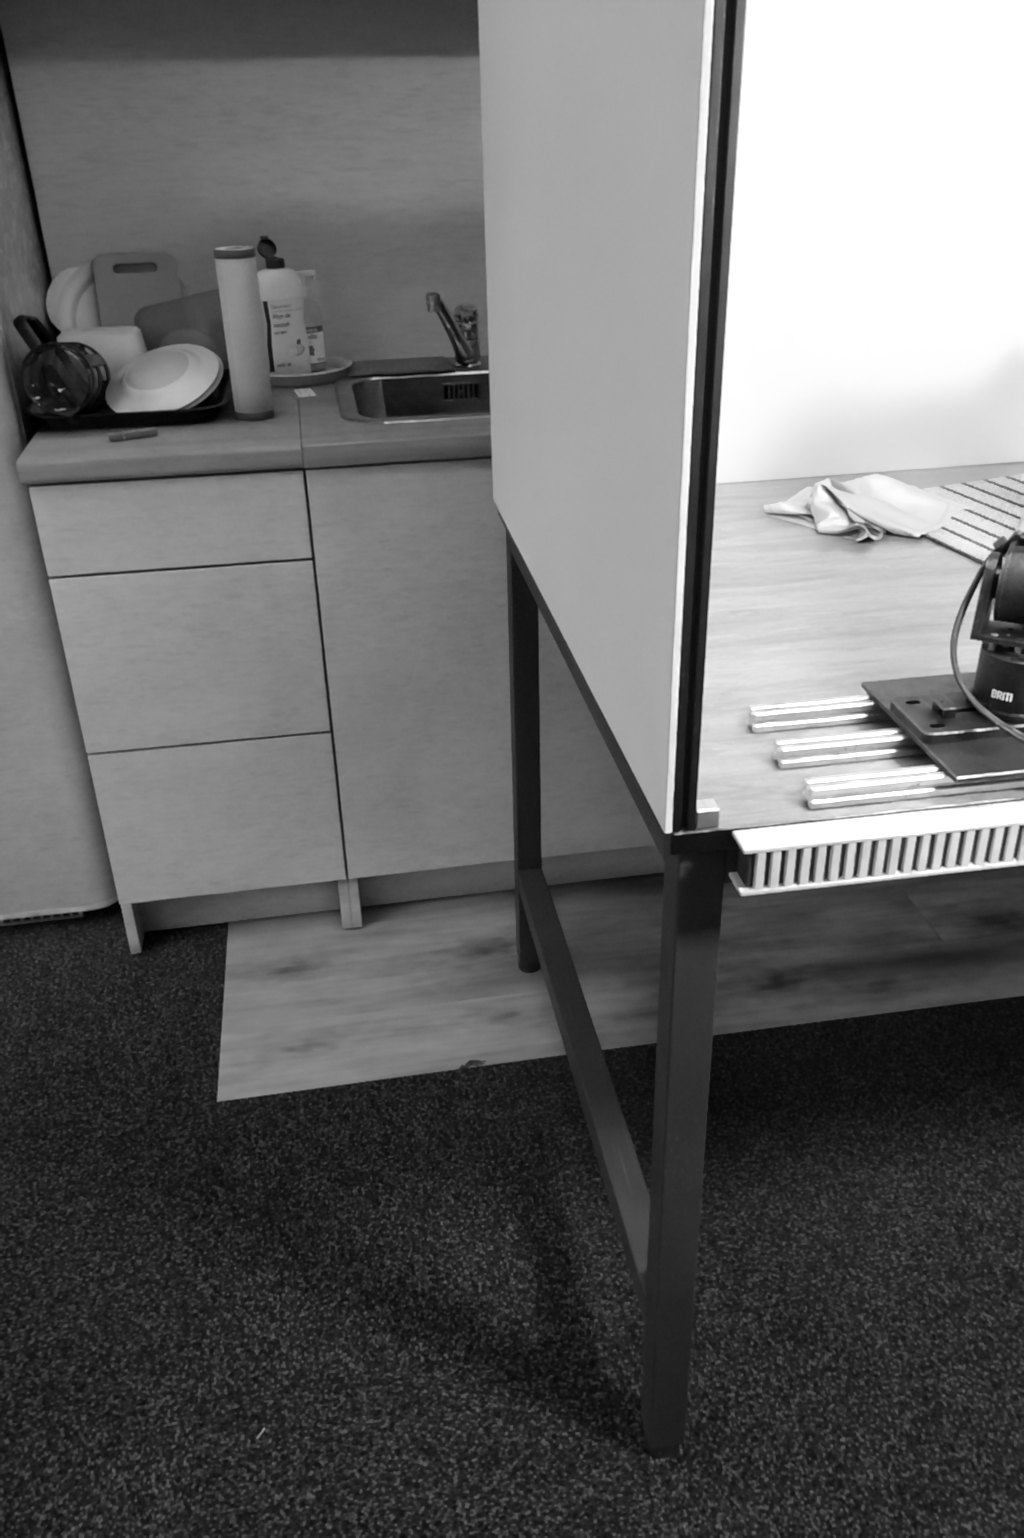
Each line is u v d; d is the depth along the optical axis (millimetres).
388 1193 1737
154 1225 1699
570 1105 1878
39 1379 1503
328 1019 2065
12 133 2078
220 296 1885
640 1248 1380
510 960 2194
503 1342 1528
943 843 991
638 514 965
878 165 1663
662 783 971
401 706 2061
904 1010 2054
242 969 2189
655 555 926
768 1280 1599
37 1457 1418
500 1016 2062
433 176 2243
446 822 2184
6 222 1961
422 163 2230
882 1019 2035
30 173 2187
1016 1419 1431
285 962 2204
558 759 2160
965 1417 1434
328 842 2163
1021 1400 1451
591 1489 1369
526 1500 1360
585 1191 1732
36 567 1972
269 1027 2051
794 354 1766
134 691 1970
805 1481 1372
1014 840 1001
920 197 1692
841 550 1565
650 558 941
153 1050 2009
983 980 2118
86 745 2001
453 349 2261
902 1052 1966
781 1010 2060
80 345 2028
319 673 2008
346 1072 1953
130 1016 2085
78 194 2165
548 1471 1387
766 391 1785
